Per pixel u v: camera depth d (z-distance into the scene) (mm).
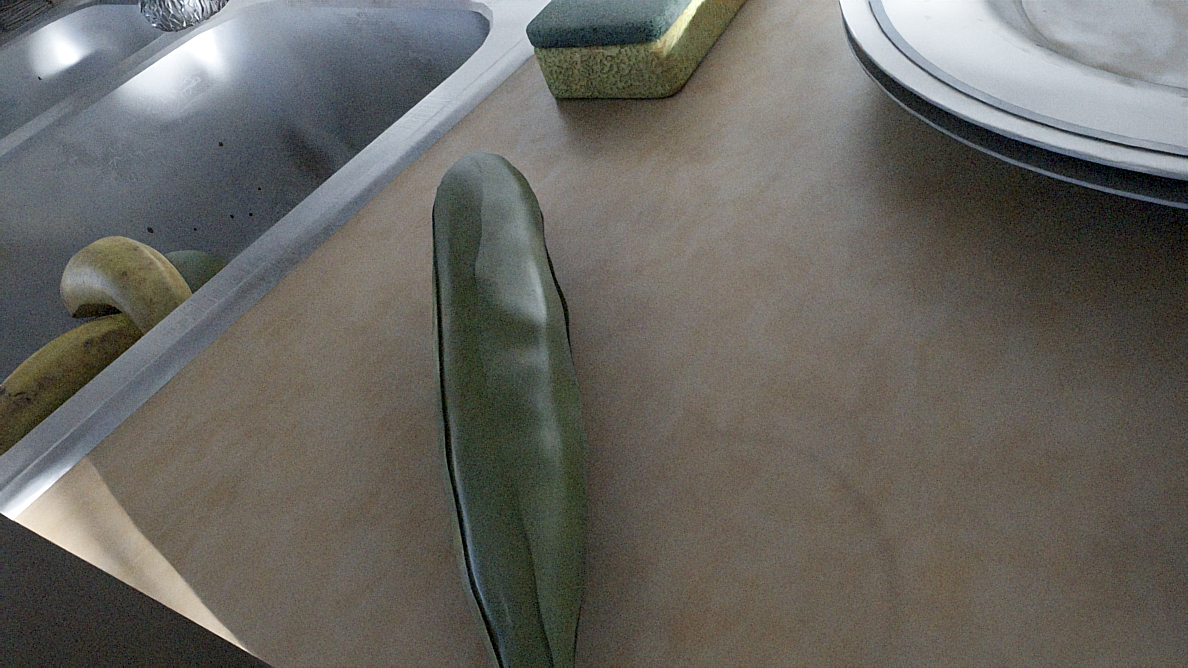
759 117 264
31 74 842
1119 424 150
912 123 235
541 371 170
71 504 241
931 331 180
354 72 574
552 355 176
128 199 591
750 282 211
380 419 221
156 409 261
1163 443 145
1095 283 174
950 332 178
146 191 599
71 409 274
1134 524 137
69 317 579
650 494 174
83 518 234
